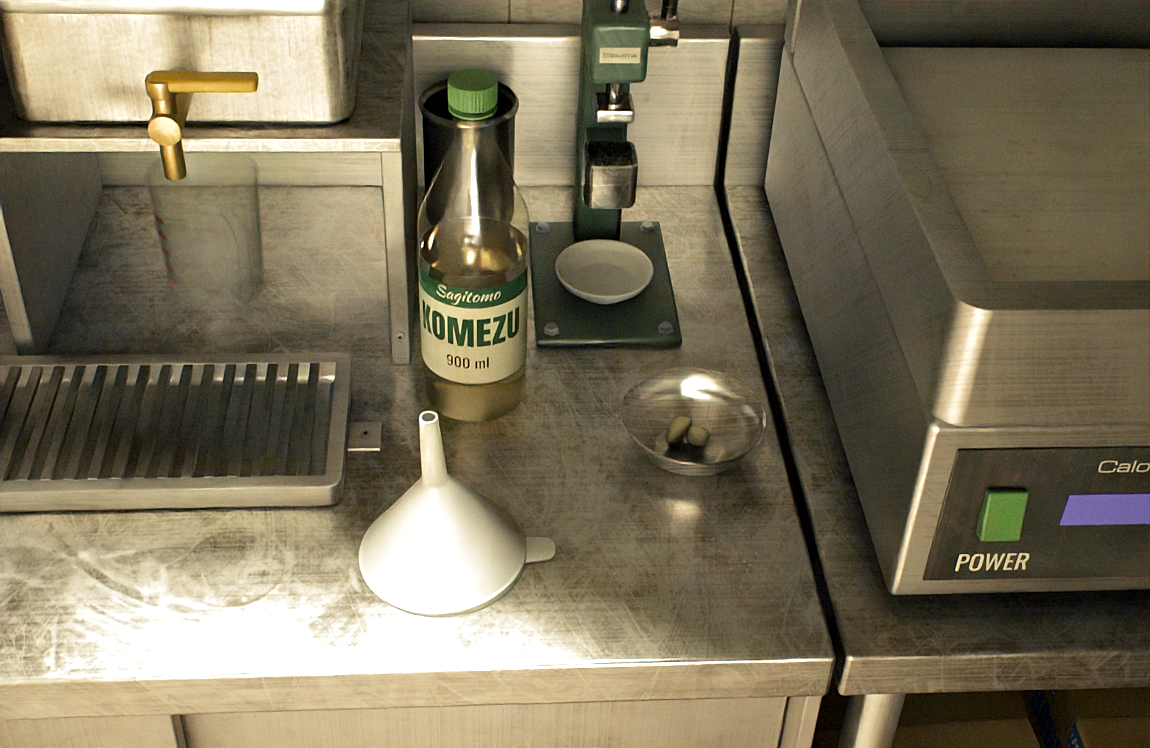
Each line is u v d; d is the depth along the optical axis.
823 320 1.123
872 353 0.989
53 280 1.168
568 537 1.015
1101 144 1.072
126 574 0.972
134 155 1.318
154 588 0.963
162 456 1.031
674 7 1.091
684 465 1.034
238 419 1.064
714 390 1.107
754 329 1.232
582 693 0.946
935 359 0.857
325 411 1.100
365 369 1.148
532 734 1.035
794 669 0.945
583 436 1.097
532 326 1.200
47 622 0.938
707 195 1.366
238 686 0.919
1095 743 1.418
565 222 1.307
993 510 0.902
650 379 1.099
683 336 1.197
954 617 0.972
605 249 1.250
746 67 1.303
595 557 1.001
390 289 1.107
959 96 1.121
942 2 1.181
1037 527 0.924
